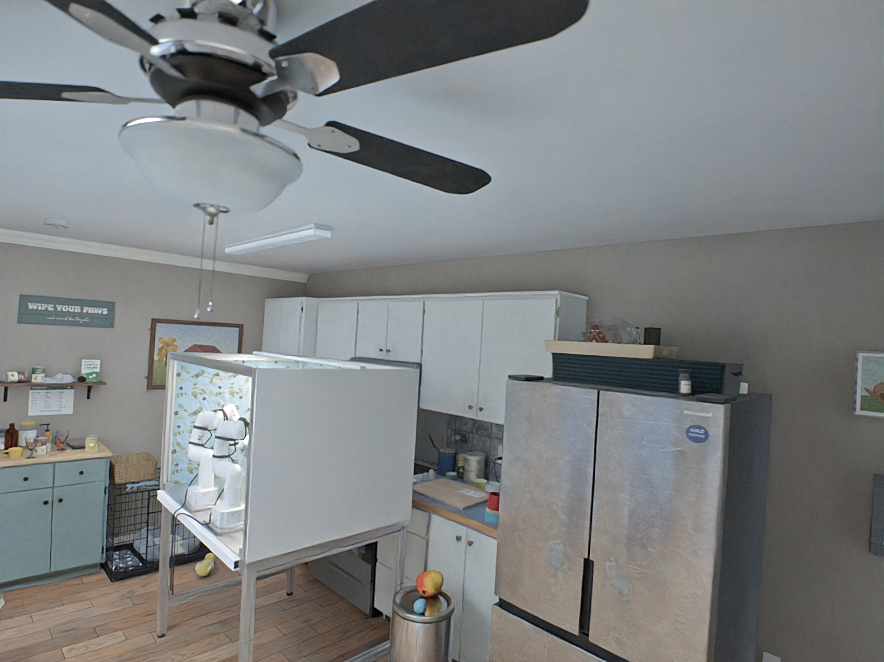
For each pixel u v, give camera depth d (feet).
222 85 2.619
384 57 2.304
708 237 8.095
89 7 1.997
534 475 6.910
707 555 5.319
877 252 6.538
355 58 2.342
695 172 5.318
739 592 6.136
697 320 8.148
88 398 12.431
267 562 6.801
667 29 2.962
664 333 8.515
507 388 7.344
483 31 2.055
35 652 8.481
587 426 6.412
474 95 3.957
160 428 13.709
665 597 5.580
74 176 6.707
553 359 7.508
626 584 5.905
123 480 11.979
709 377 6.005
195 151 2.488
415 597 7.843
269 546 6.799
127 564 11.818
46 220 9.602
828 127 4.041
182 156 2.491
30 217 9.618
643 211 6.957
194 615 10.126
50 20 3.152
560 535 6.573
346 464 7.678
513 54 3.350
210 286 14.616
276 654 9.074
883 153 4.442
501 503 7.296
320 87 2.580
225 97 2.752
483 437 11.128
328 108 4.327
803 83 3.419
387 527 8.310
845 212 6.314
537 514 6.837
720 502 5.306
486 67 3.534
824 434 6.847
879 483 6.293
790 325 7.219
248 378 10.607
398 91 3.960
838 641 6.549
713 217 7.014
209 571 11.786
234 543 7.154
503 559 7.205
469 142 4.915
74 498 11.047
